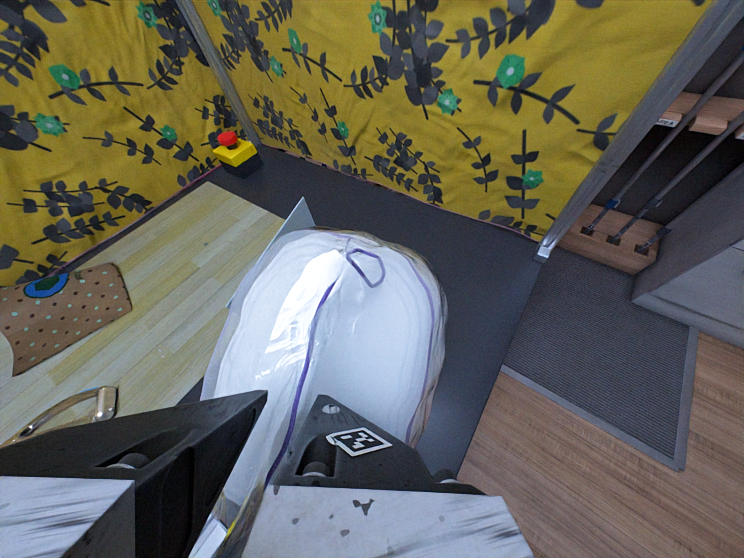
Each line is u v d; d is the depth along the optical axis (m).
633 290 1.145
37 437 0.052
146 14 0.435
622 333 1.050
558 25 0.242
